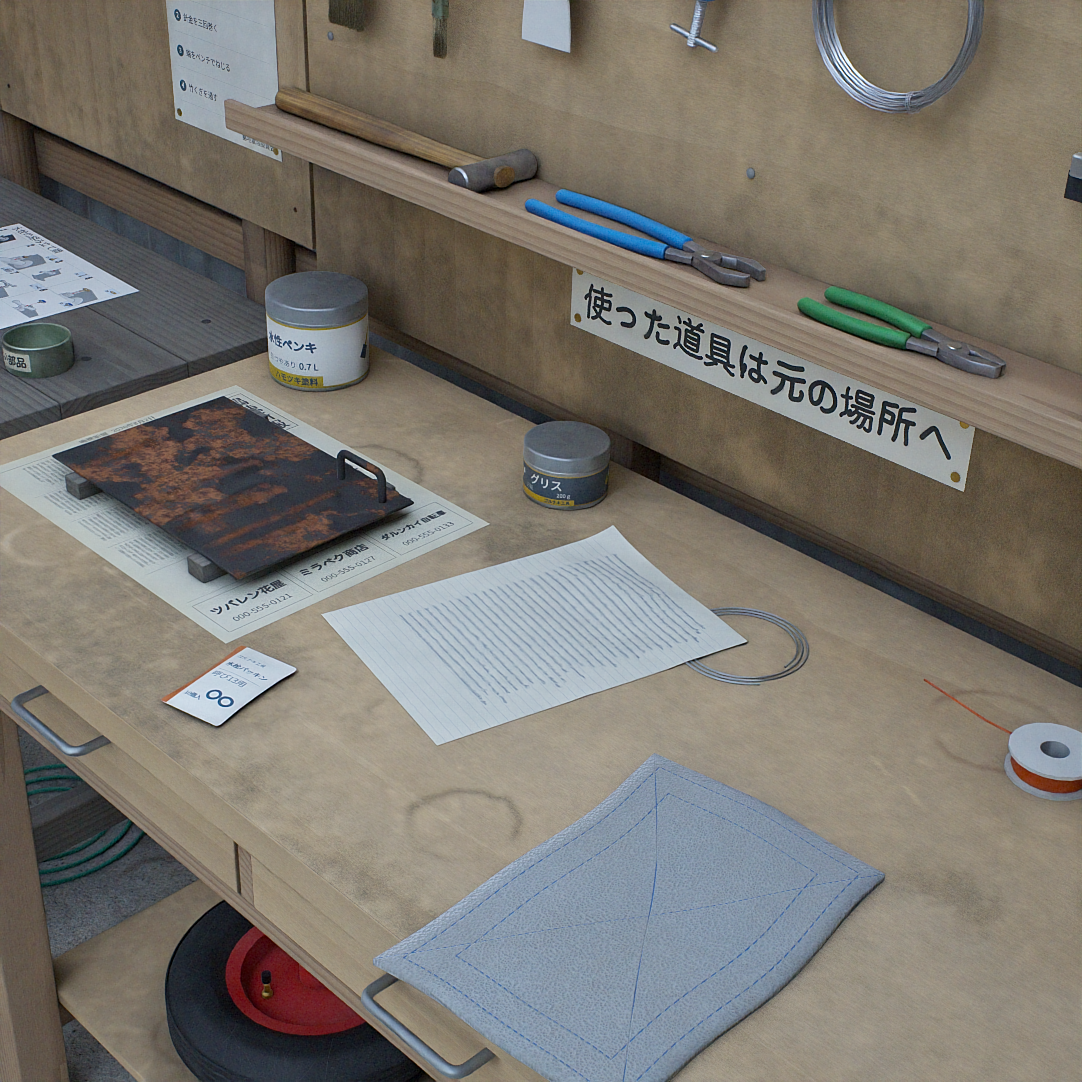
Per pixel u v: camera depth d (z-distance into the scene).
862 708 1.394
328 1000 1.917
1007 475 1.413
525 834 1.249
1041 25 1.227
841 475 1.541
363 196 1.900
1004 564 1.446
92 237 2.292
